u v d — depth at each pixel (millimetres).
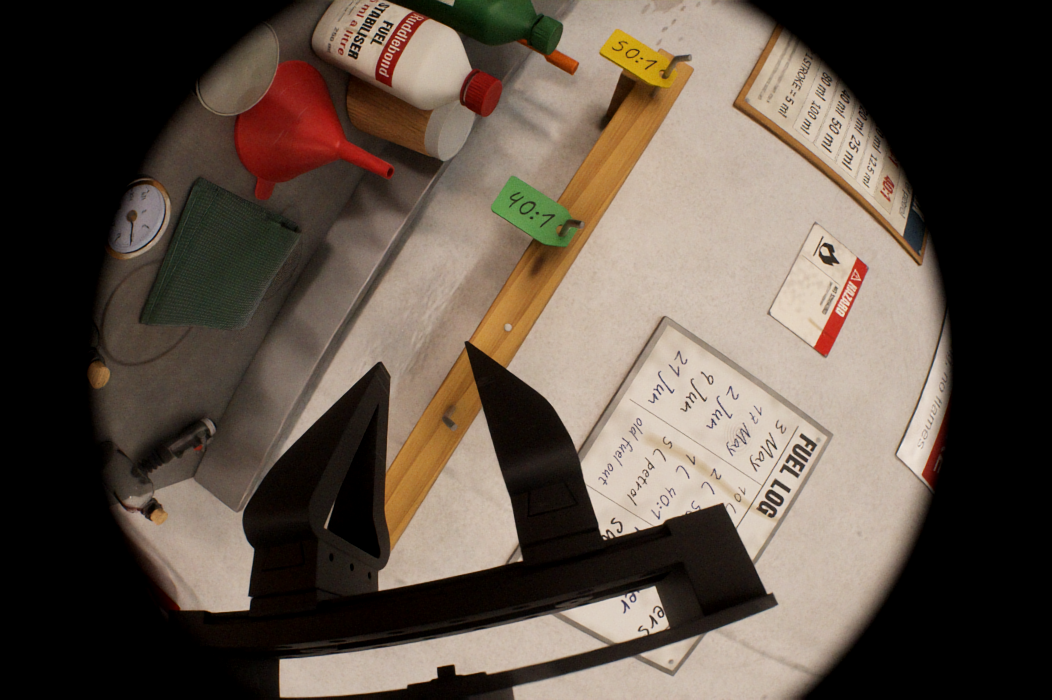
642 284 517
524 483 91
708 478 510
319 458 105
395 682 522
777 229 518
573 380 518
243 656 89
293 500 91
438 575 520
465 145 514
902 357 521
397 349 517
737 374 509
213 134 256
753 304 518
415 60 269
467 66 280
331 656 521
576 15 513
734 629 523
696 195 516
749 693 525
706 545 81
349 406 127
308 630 79
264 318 456
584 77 514
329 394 517
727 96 515
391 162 474
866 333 520
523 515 90
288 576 86
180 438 399
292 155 303
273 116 276
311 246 463
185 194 265
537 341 518
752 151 516
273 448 486
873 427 521
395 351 517
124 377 295
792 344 519
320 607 84
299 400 484
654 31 513
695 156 516
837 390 520
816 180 517
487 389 119
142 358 308
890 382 521
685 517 86
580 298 517
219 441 477
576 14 513
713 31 514
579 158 515
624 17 513
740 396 509
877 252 519
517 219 370
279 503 91
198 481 477
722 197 517
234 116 264
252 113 268
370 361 517
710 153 516
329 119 301
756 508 511
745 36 514
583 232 409
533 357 518
